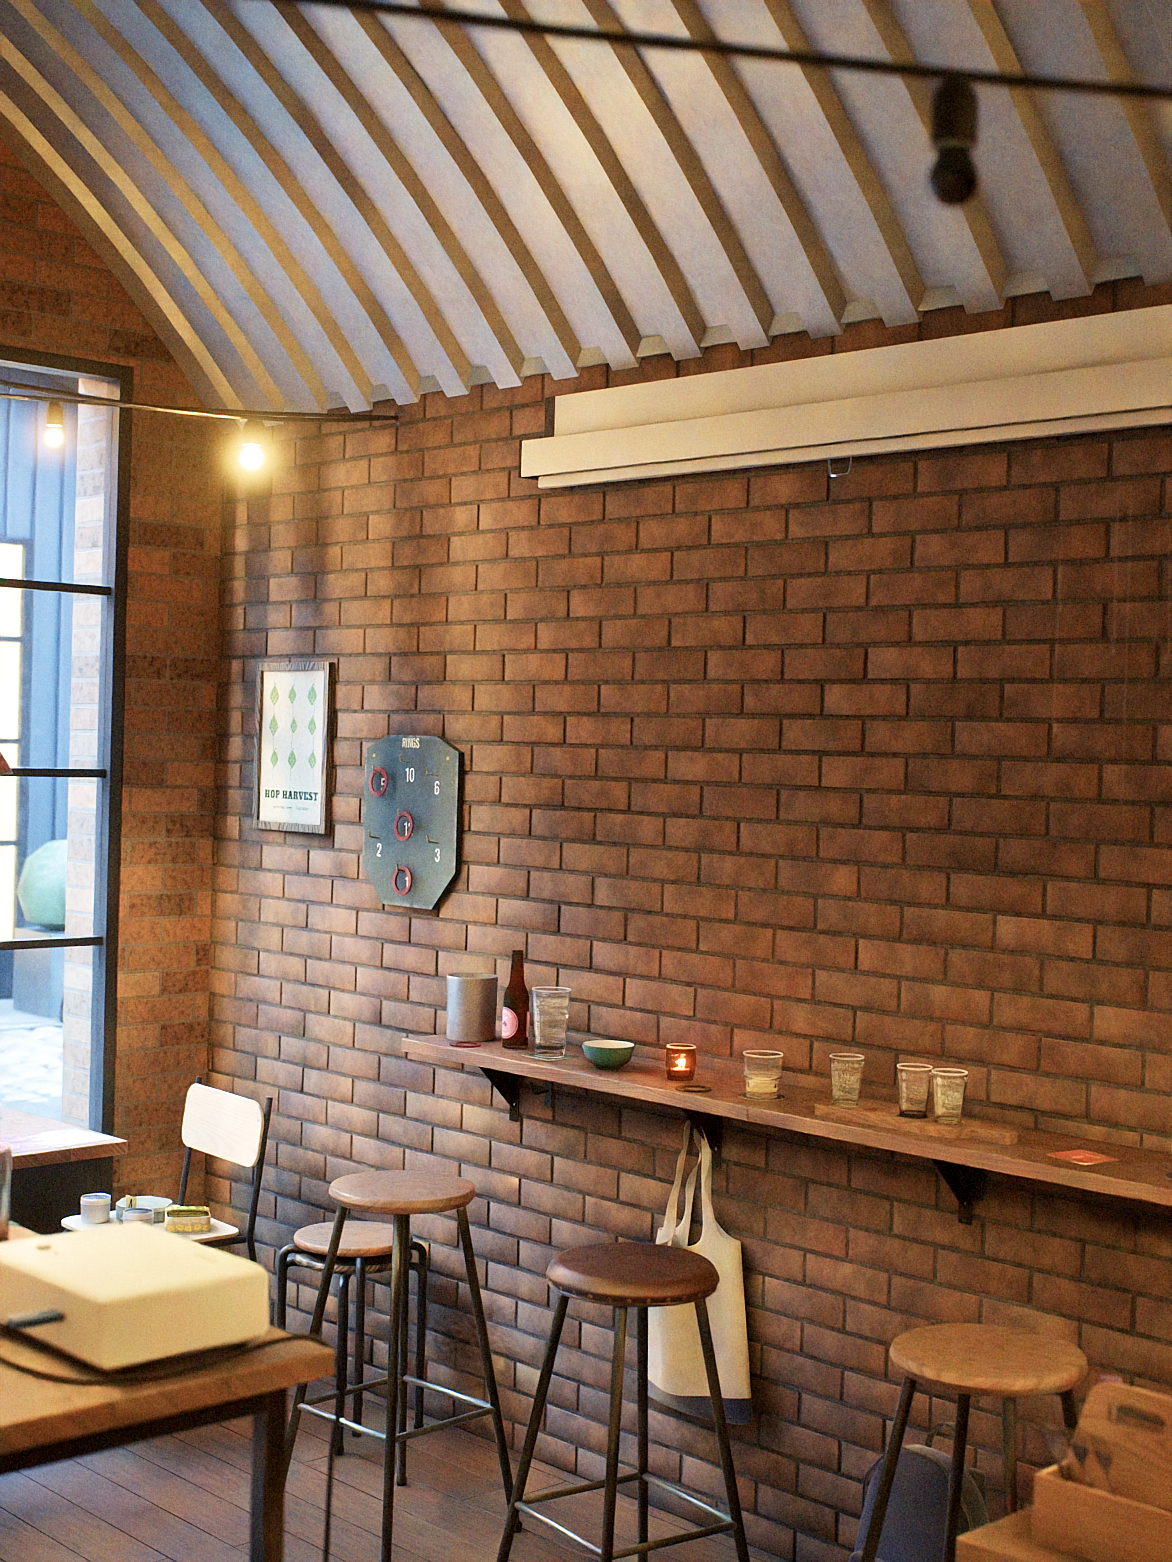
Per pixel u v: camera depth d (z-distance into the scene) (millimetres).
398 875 5266
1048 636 3875
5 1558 4211
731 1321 4376
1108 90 1735
